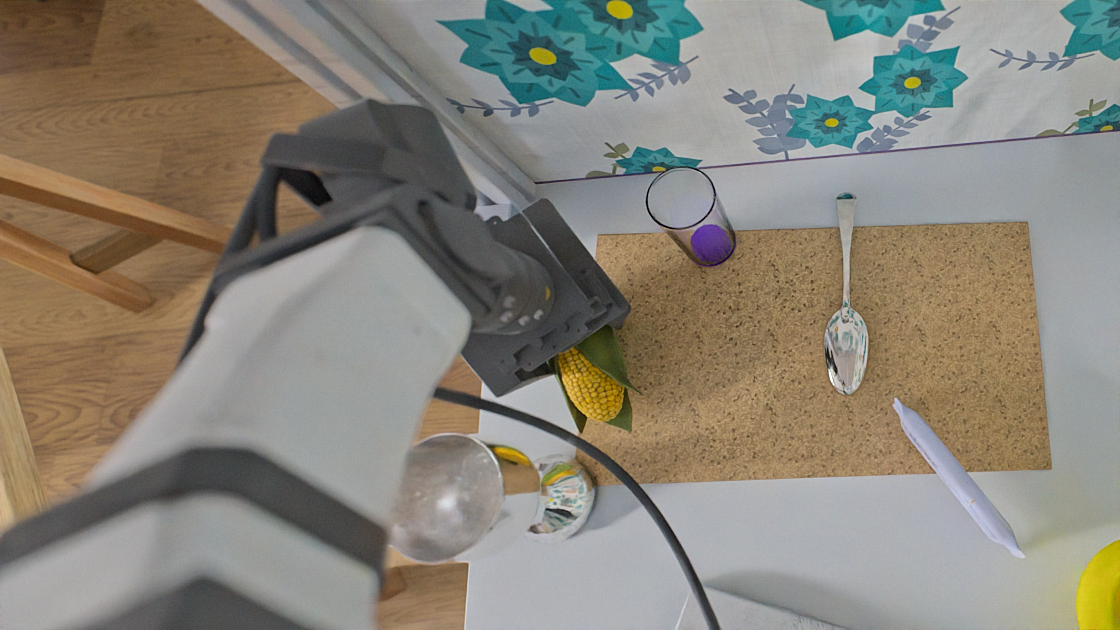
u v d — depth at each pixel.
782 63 0.506
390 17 0.427
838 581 0.532
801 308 0.592
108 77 1.633
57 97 1.617
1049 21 0.494
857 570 0.534
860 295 0.595
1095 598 0.465
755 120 0.571
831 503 0.549
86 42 1.661
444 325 0.264
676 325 0.587
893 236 0.612
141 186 1.551
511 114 0.530
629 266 0.602
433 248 0.277
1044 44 0.517
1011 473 0.556
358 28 0.420
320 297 0.218
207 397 0.176
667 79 0.510
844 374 0.564
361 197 0.319
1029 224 0.620
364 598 0.170
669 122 0.561
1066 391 0.576
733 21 0.461
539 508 0.507
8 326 1.455
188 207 1.536
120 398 1.412
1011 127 0.623
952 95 0.567
